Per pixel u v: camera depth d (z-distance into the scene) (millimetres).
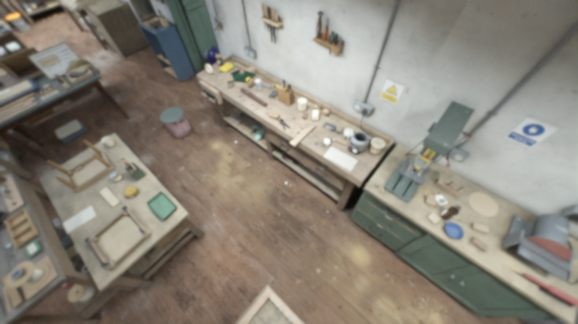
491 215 1621
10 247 1616
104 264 1673
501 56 1195
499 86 1283
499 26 1127
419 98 1644
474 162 1676
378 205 1895
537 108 1233
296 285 2177
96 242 1859
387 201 1716
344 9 1593
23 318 1513
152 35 3774
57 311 2137
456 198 1707
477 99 1399
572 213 1409
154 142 3293
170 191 2820
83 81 2901
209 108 3658
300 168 2710
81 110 3763
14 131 3546
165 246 2265
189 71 4073
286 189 2768
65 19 5817
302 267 2265
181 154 3145
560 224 1353
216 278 2241
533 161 1410
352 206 2608
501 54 1190
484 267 1453
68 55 3007
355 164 1891
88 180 2156
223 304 2113
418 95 1634
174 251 2271
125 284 1929
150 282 2205
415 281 2154
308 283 2182
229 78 2642
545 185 1452
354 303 2075
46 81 2898
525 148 1394
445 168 1858
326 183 2580
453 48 1314
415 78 1571
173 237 2305
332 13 1672
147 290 2205
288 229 2489
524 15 1049
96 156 2096
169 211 2000
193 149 3187
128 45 4562
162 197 2082
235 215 2606
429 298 2072
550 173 1390
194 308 2105
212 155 3113
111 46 4740
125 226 1927
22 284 1359
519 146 1409
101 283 1694
